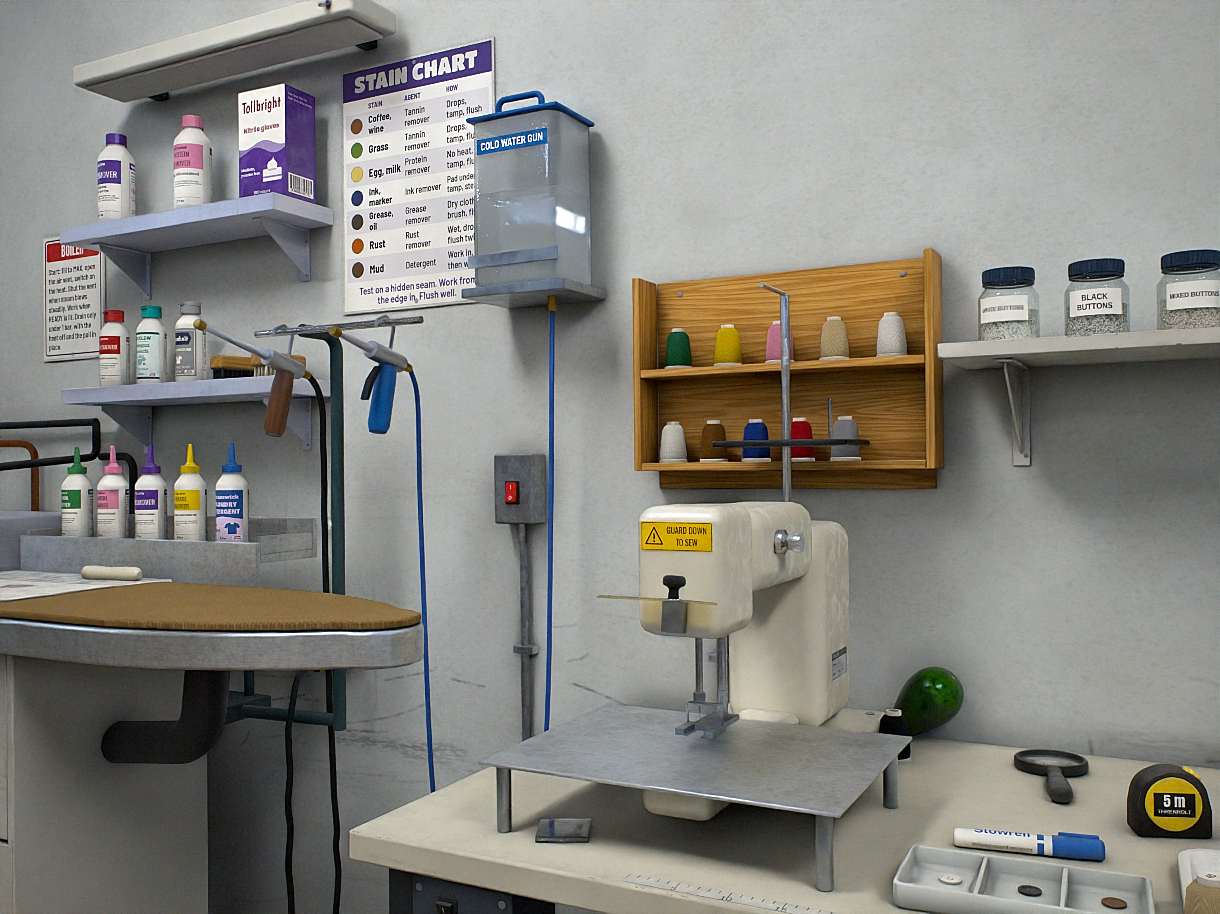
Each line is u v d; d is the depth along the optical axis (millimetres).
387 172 1929
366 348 1597
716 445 1408
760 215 1601
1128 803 1093
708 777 1035
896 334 1447
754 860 1020
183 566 1840
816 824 948
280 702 2054
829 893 940
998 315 1305
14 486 2440
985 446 1450
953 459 1470
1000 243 1442
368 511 1953
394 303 1921
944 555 1475
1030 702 1422
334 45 1911
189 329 2031
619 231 1713
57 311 2363
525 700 1773
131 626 1346
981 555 1452
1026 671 1425
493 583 1825
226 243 2125
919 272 1480
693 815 1066
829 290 1540
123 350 2148
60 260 2359
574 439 1751
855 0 1535
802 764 1076
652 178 1686
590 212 1738
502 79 1819
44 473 2389
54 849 1547
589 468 1737
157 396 1999
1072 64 1400
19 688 1503
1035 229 1421
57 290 2363
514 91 1807
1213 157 1325
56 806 1550
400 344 1920
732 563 1091
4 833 1502
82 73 2102
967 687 1460
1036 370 1420
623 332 1709
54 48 2377
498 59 1823
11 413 2446
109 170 2124
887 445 1500
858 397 1519
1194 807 1059
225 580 1793
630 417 1703
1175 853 1025
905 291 1489
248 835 2092
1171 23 1347
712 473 1624
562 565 1761
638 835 1091
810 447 1510
